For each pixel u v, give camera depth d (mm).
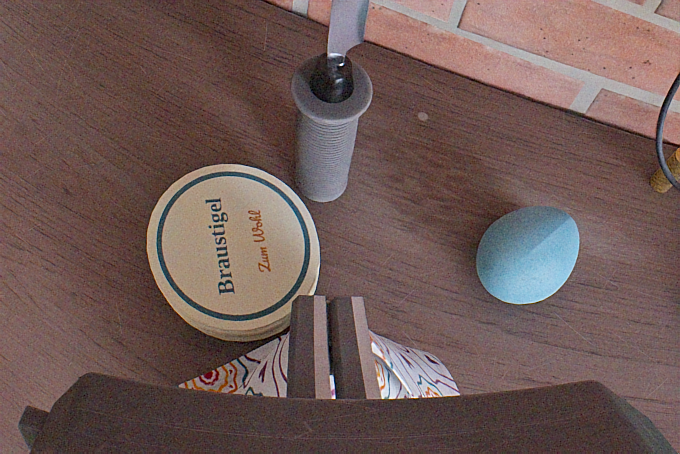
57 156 276
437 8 440
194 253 269
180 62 371
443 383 224
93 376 58
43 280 220
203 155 334
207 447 55
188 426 58
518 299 328
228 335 253
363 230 352
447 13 443
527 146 455
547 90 490
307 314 119
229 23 414
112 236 266
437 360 250
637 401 335
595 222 429
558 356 341
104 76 331
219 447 56
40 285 217
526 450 73
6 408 151
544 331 351
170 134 332
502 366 323
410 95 444
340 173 336
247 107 374
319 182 333
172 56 371
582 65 467
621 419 83
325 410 72
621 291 394
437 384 215
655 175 471
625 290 395
